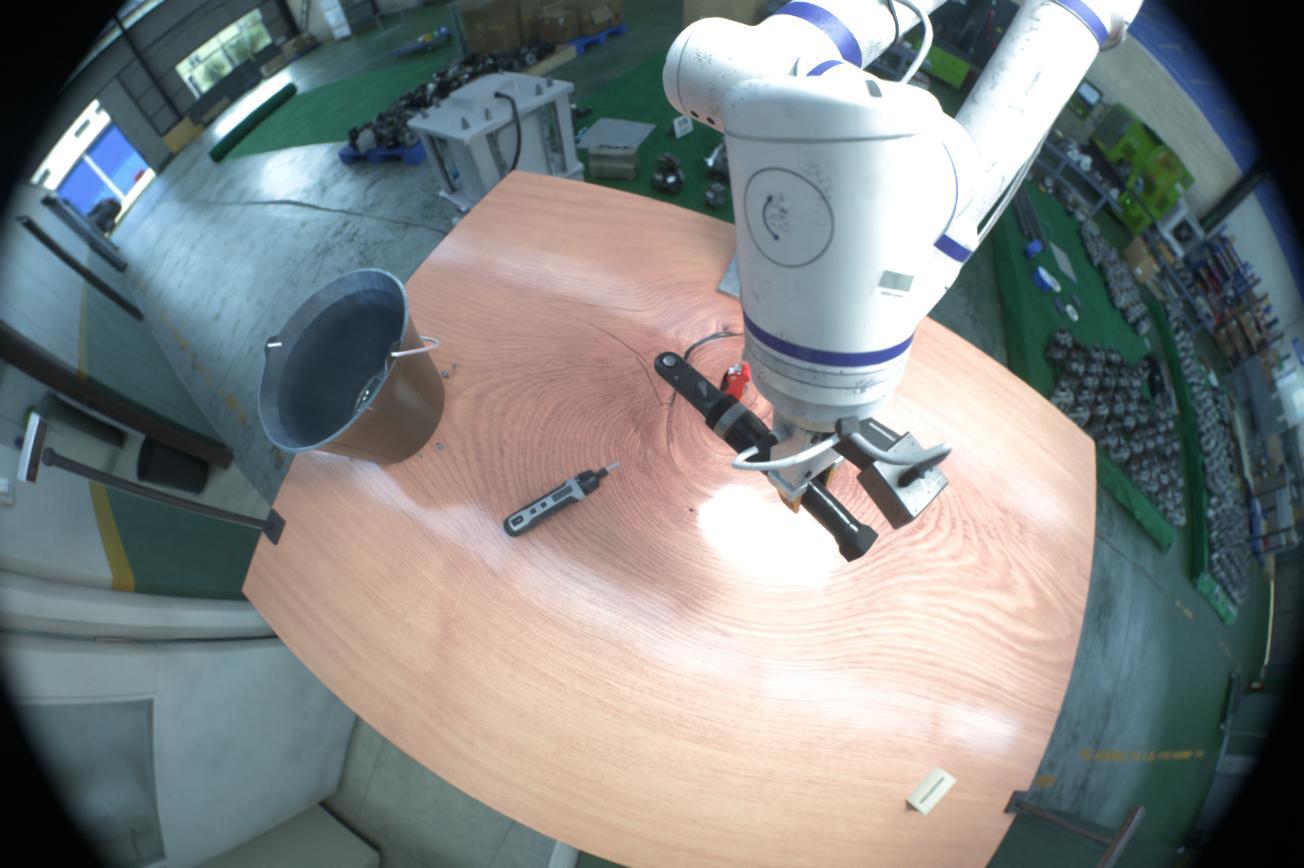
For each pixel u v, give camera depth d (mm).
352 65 3584
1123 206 2378
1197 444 1341
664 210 852
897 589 598
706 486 654
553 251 809
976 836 402
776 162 120
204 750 384
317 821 807
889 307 147
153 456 984
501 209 862
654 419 689
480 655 566
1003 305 1720
